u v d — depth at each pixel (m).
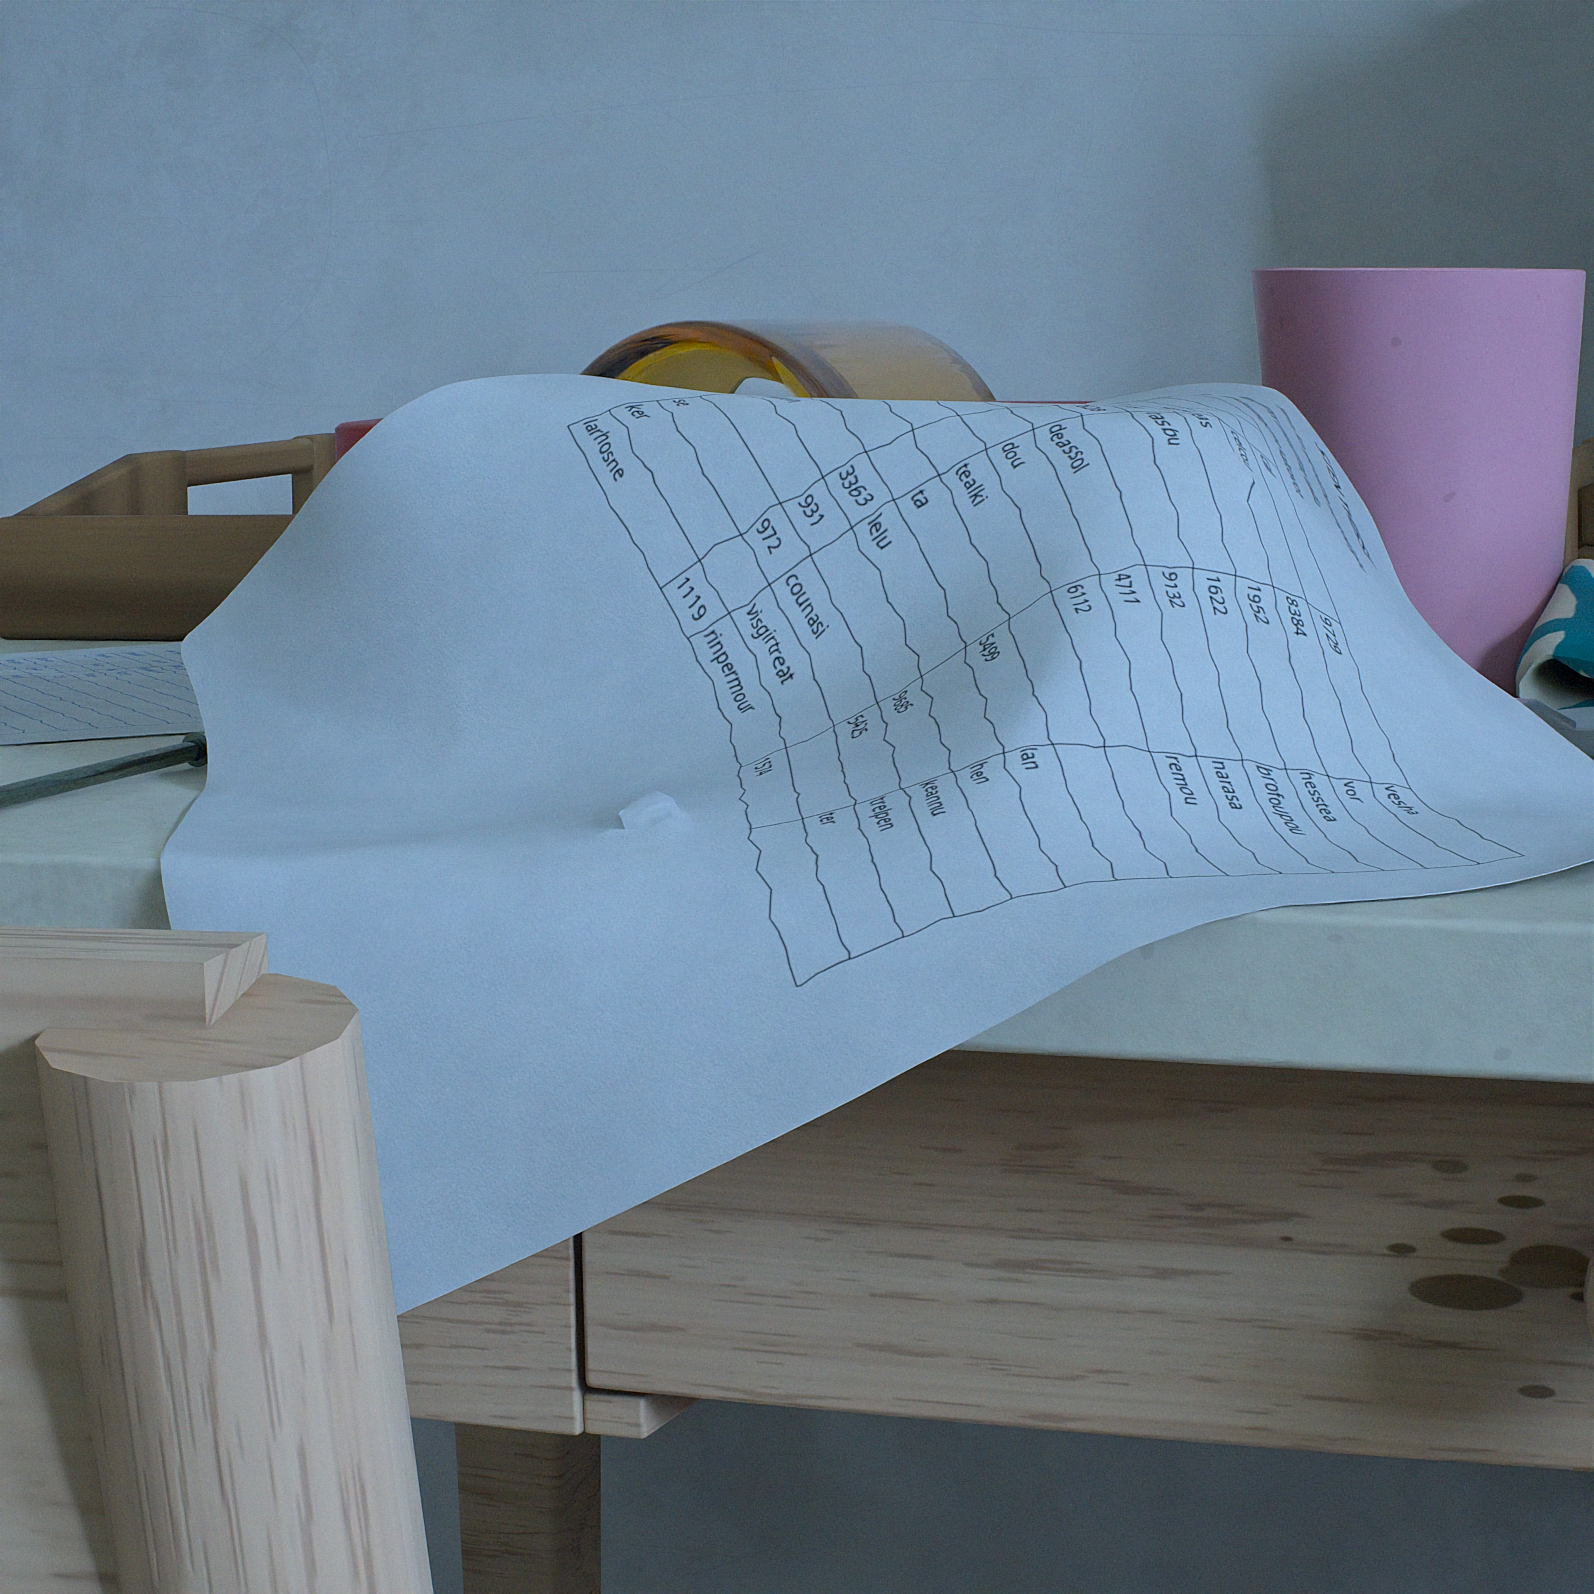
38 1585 0.303
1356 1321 0.637
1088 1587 1.379
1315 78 1.281
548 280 1.390
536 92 1.382
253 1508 0.292
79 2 1.445
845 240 1.348
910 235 1.339
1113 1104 0.648
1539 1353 0.626
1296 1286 0.640
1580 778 0.687
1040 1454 1.379
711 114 1.360
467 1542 1.351
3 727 0.846
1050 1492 1.380
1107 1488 1.372
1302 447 0.750
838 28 1.339
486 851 0.634
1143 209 1.308
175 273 1.444
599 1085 0.605
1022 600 0.665
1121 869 0.601
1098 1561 1.377
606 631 0.704
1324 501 0.733
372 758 0.721
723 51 1.355
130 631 1.058
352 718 0.730
